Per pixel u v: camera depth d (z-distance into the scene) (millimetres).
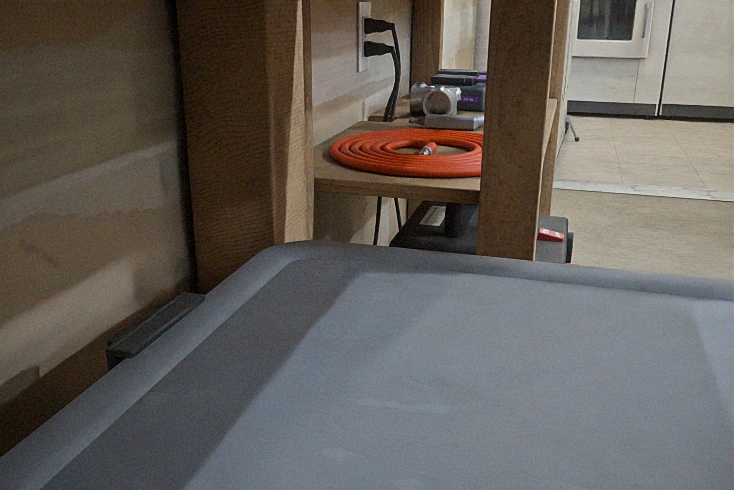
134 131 620
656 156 3243
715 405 389
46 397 543
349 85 1201
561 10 1495
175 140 687
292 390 402
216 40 642
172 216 695
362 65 1245
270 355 440
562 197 2587
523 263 575
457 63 2265
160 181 668
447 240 977
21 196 498
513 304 515
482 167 777
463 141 1041
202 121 672
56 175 530
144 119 633
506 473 333
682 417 378
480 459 343
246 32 632
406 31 1558
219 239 708
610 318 494
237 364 429
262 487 323
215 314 483
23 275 507
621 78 4136
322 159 971
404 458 344
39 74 503
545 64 725
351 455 346
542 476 331
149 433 362
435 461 341
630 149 3386
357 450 349
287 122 691
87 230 572
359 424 370
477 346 453
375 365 429
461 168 876
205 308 489
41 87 507
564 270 561
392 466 338
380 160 923
